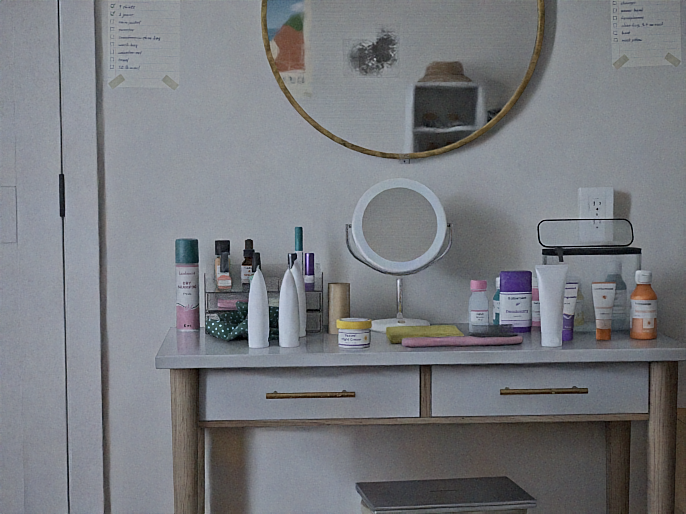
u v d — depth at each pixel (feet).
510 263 10.768
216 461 10.755
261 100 10.588
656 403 9.421
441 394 9.385
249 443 10.758
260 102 10.588
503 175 10.720
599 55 10.696
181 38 10.526
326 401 9.348
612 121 10.735
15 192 10.544
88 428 10.628
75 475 10.647
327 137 10.632
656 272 10.831
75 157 10.487
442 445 10.836
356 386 9.352
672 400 9.425
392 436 10.812
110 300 10.630
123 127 10.548
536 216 10.754
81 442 10.632
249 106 10.586
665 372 9.407
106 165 10.561
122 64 10.513
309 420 9.358
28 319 10.612
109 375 10.668
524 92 10.685
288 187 10.642
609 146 10.747
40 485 10.701
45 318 10.618
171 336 10.070
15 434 10.685
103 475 10.670
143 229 10.607
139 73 10.524
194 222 10.623
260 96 10.585
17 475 10.707
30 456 10.682
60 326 10.628
